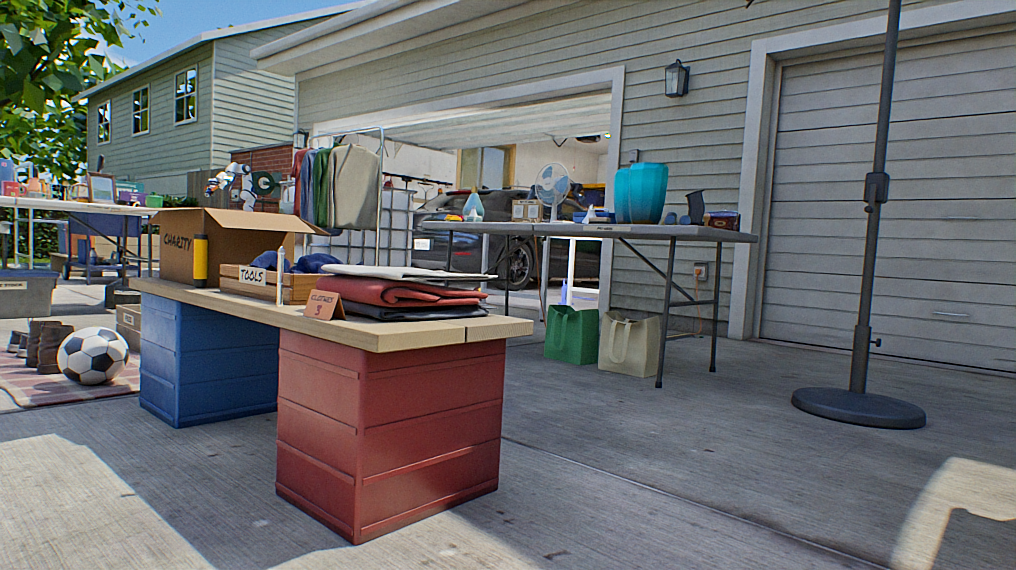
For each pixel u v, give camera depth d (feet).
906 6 12.467
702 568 3.755
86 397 6.644
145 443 5.410
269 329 6.460
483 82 20.660
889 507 4.884
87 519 3.955
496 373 4.648
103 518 3.980
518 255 27.839
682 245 15.821
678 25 15.839
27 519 3.914
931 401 8.968
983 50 12.214
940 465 6.019
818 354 13.084
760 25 14.421
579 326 10.330
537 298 16.356
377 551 3.743
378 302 3.946
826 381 10.069
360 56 25.423
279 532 3.917
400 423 3.954
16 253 25.538
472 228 11.140
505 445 5.889
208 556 3.582
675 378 9.621
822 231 14.240
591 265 32.441
